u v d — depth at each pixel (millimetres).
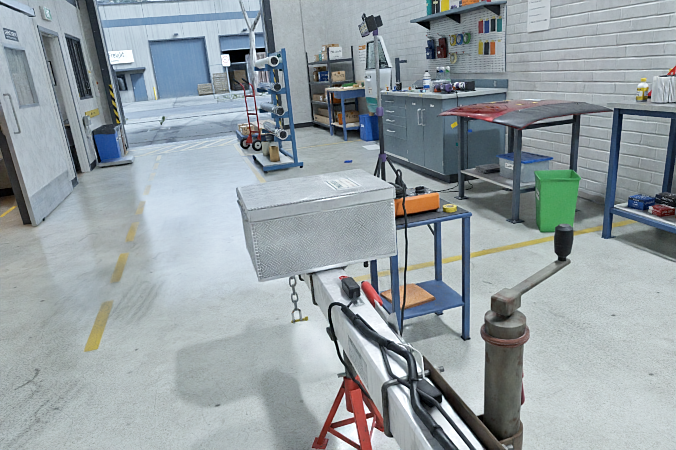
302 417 1818
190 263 3444
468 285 2132
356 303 1362
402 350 1090
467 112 3808
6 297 3135
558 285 2651
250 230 1459
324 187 1609
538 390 1847
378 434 1701
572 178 3244
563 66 4067
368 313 1318
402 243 3466
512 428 871
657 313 2289
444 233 3589
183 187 5910
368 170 5932
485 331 842
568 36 3954
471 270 2934
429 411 940
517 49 4592
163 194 5637
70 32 7938
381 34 7618
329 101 9029
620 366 1938
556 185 3292
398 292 2034
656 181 3407
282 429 1765
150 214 4826
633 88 3454
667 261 2815
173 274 3274
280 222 1480
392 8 7068
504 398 848
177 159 8065
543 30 4216
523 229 3528
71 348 2444
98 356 2350
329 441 1689
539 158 3723
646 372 1887
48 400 2042
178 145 9809
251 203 1492
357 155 6976
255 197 1560
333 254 1564
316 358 2183
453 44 5533
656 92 2729
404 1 6662
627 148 3595
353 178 1701
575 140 3643
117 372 2205
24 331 2661
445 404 955
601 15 3604
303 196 1519
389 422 1049
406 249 1937
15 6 5137
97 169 7809
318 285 1558
